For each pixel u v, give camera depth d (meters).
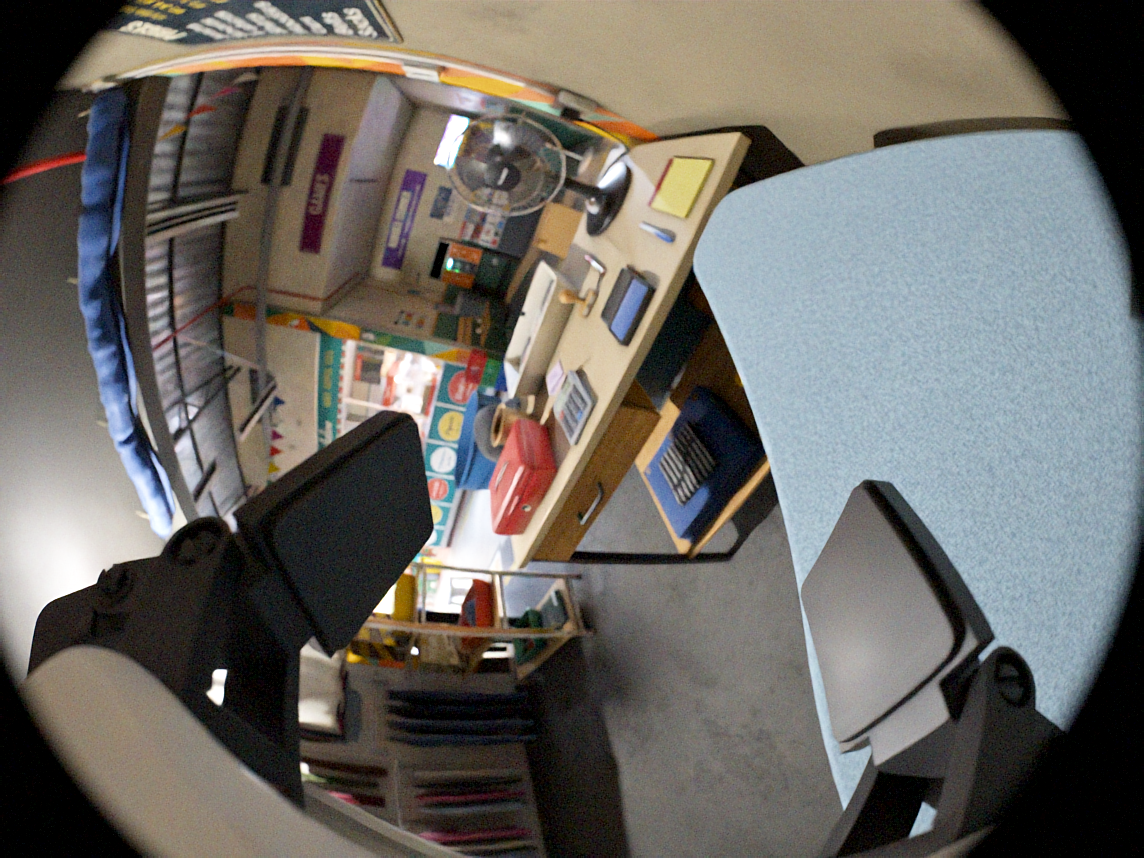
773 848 0.447
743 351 0.238
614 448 0.703
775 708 0.768
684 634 1.244
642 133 0.687
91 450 0.677
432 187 5.363
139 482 0.870
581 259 0.895
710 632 1.131
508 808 1.426
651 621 1.443
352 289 5.309
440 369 5.168
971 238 0.081
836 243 0.166
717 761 0.847
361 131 3.005
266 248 3.193
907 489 0.116
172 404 3.106
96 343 0.535
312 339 4.258
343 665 1.274
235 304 3.579
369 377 7.269
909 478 0.116
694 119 0.480
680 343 1.248
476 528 5.136
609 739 1.407
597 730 1.517
